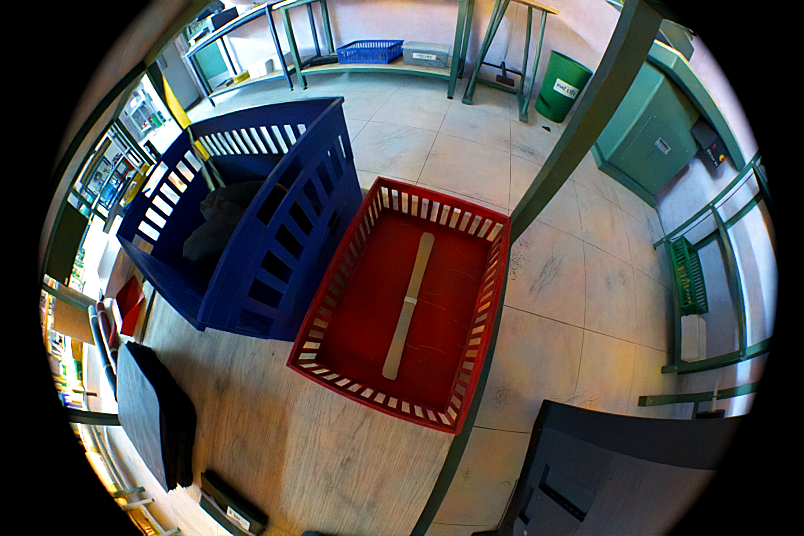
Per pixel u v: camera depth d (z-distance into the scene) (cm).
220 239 37.5
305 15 92.1
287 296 33.3
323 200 37.2
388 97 115.1
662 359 54.6
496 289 35.5
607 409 50.9
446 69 103.0
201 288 42.7
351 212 51.6
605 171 96.0
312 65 112.3
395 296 47.5
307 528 24.6
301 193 30.0
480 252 51.7
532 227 78.9
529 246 75.6
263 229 24.1
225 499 21.2
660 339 58.7
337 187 40.8
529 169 91.8
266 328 37.3
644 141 64.1
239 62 131.7
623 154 81.4
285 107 31.8
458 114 107.8
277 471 31.2
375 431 37.1
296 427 36.3
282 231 44.9
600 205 86.5
